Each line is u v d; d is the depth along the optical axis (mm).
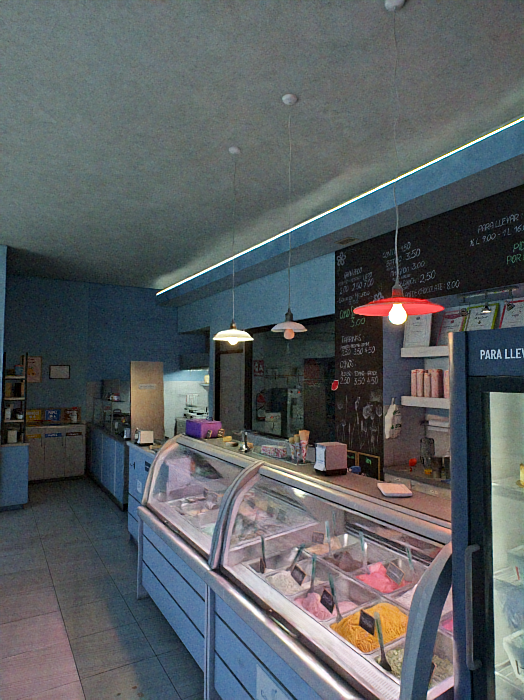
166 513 3470
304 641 1793
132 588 3789
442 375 4170
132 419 5990
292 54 2365
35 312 7833
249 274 6116
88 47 2322
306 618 1973
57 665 2786
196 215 4779
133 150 3393
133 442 4804
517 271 3197
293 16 2113
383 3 2037
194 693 2550
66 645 2991
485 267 3407
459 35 2226
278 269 5814
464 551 1325
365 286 4510
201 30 2203
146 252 6253
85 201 4406
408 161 3543
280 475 2434
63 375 8010
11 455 5923
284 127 3065
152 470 3700
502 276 3290
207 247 5988
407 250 4061
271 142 3264
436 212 3744
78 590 3749
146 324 8810
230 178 3870
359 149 3359
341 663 1628
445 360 4355
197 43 2290
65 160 3558
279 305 5868
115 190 4137
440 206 3610
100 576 4009
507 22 2142
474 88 2637
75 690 2568
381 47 2311
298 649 1771
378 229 4190
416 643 1358
